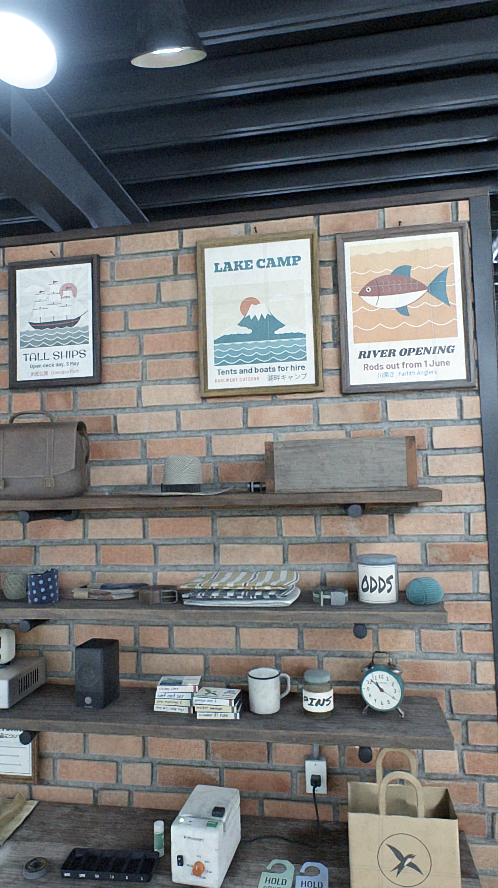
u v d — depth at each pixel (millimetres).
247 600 1443
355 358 1642
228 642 1669
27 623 1497
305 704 1452
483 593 1564
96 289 1773
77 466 1618
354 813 1250
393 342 1627
